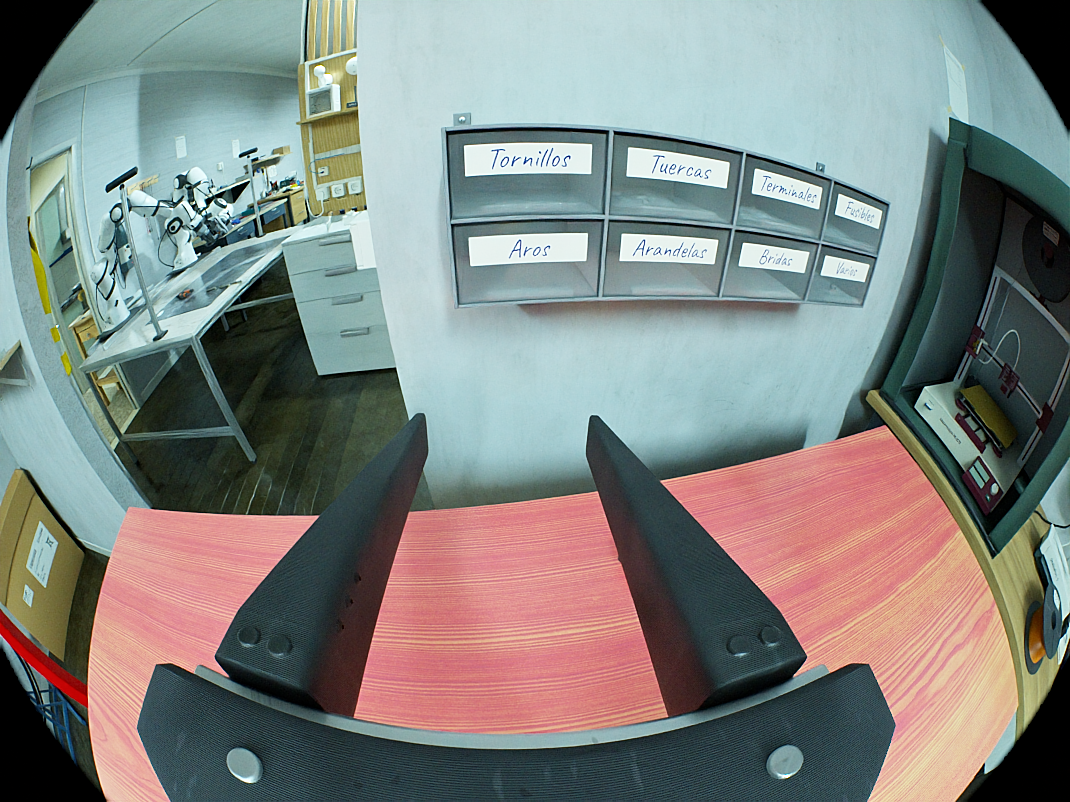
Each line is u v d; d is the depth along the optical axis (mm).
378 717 242
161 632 235
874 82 313
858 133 386
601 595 353
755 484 456
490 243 333
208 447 1544
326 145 1624
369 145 372
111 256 1001
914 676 191
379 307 1837
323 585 59
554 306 545
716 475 472
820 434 850
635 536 89
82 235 942
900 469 448
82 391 1853
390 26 278
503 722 251
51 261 1205
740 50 323
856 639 264
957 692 128
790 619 306
